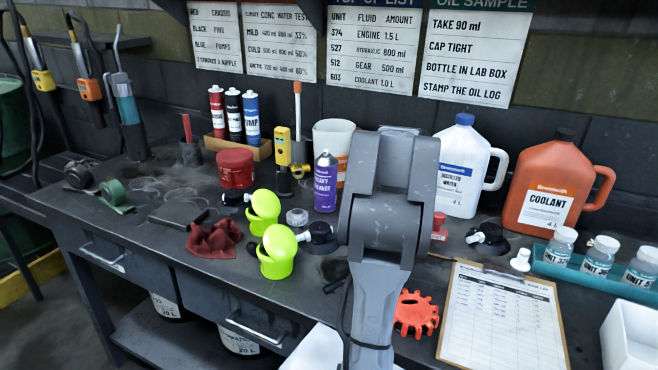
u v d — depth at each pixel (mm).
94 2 1624
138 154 1361
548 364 650
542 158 899
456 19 1002
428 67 1091
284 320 813
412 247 352
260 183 1242
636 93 898
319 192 1056
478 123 1100
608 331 672
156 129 1811
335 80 1249
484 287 815
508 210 990
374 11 1092
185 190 1198
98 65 1354
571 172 874
